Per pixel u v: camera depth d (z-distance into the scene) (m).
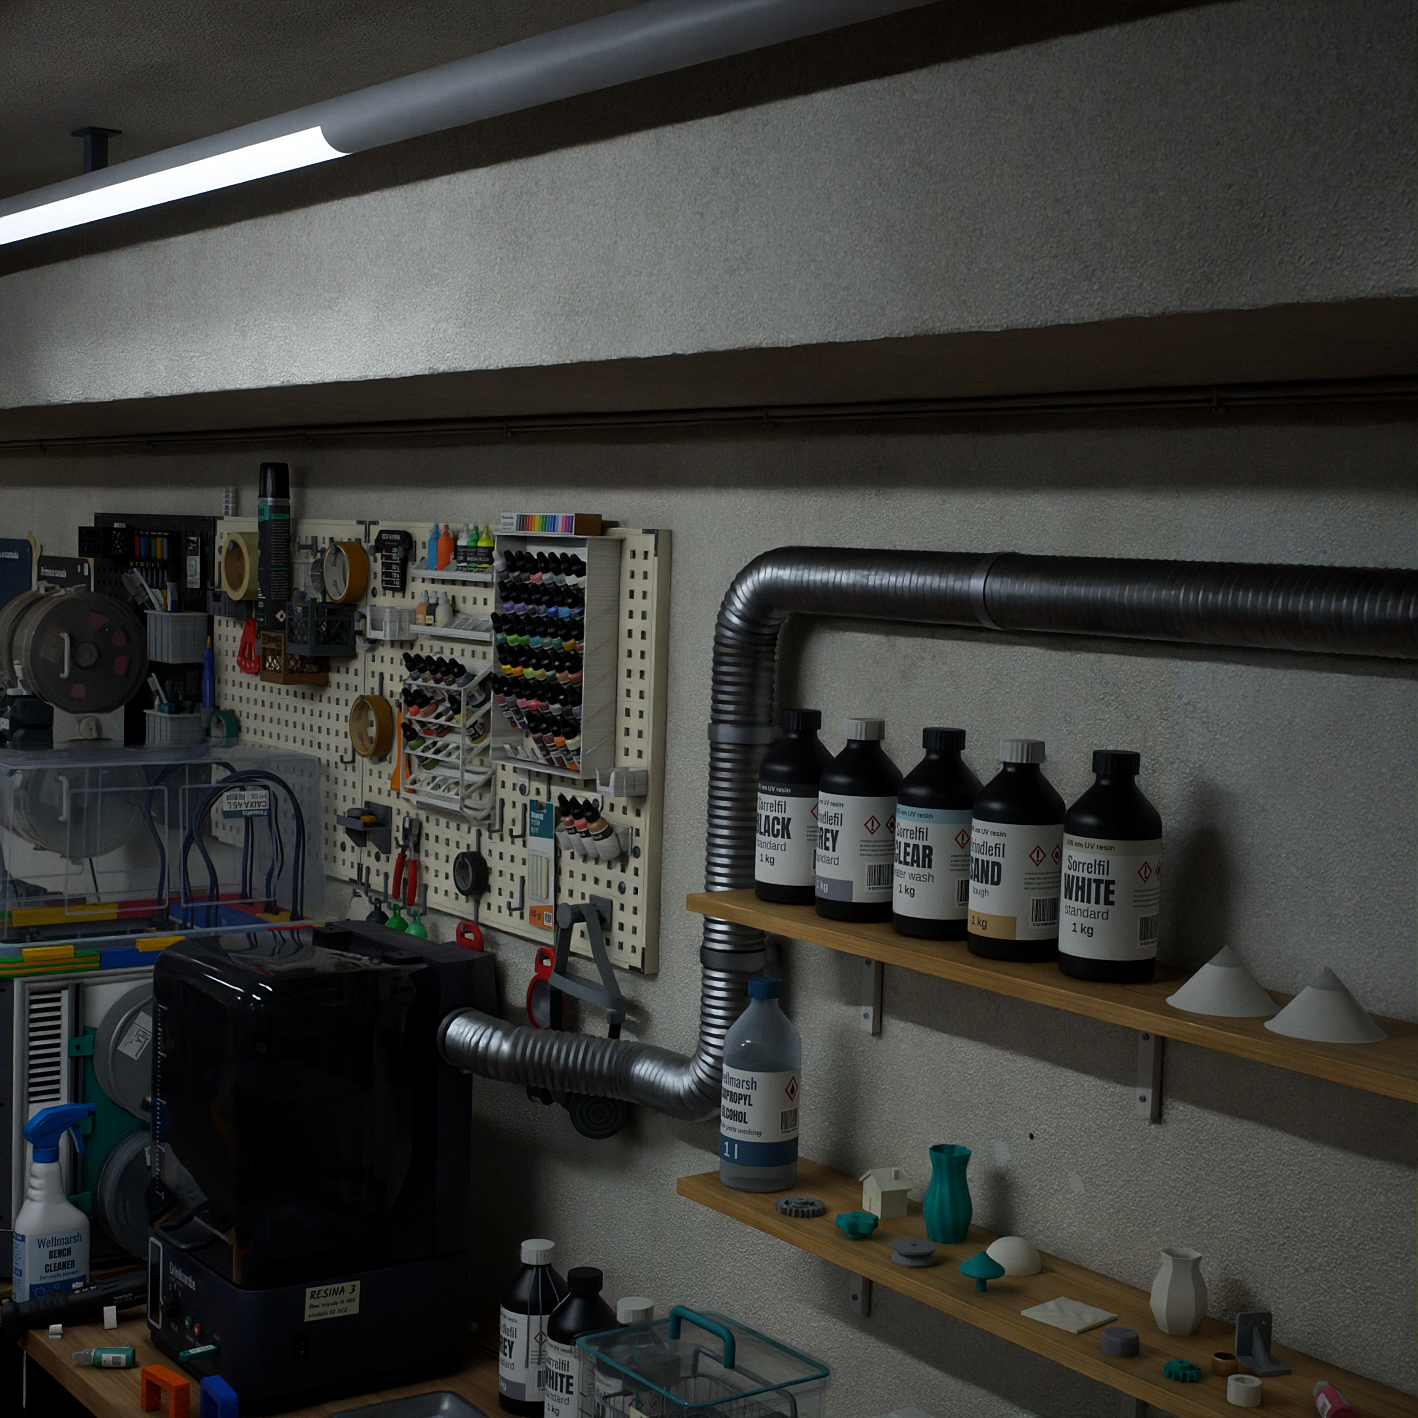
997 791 2.117
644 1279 2.851
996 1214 2.320
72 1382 2.884
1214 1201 2.081
